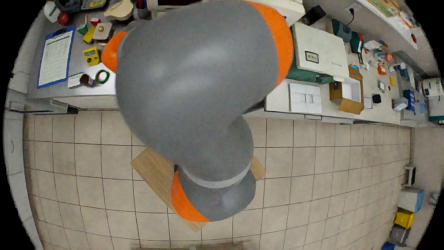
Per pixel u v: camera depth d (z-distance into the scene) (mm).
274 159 1921
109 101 1130
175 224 1688
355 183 2228
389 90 1261
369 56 1208
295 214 1987
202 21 145
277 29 179
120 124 1585
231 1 170
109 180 1551
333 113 1079
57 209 1375
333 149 2112
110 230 1529
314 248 2074
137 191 1614
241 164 319
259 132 1884
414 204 2191
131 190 1600
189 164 239
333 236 2152
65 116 1437
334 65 835
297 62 799
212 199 399
